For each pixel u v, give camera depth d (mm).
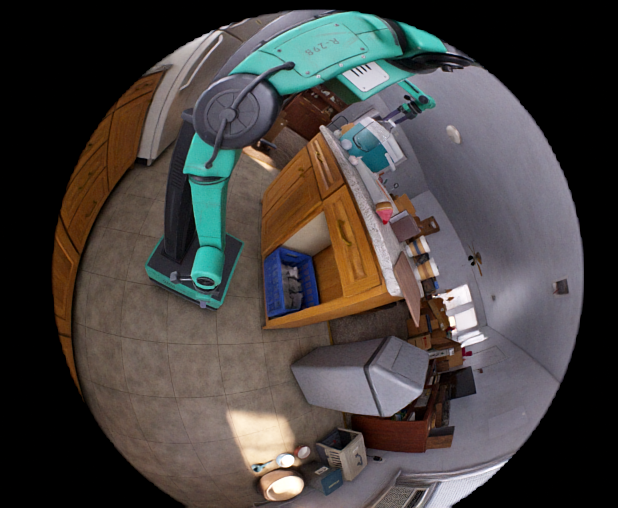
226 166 146
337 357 908
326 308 629
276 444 671
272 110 92
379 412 610
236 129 99
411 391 512
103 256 330
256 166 1561
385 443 858
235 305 946
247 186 1363
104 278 327
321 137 820
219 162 138
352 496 342
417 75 605
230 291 954
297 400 953
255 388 806
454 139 1199
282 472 496
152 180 645
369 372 640
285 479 478
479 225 2268
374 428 992
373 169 876
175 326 628
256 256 1195
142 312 499
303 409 945
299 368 964
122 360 301
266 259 1028
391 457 739
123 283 437
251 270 1122
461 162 1592
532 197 378
